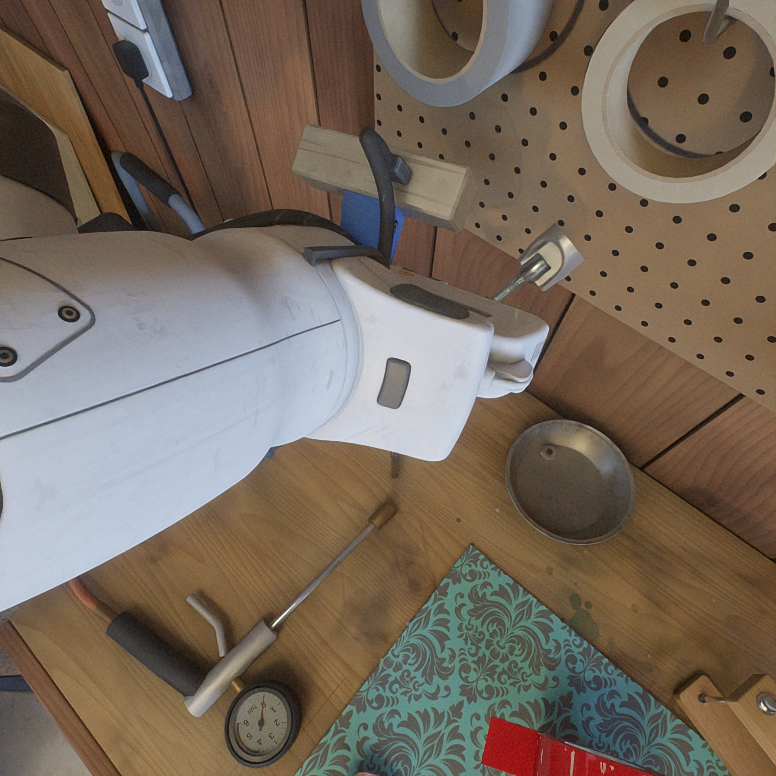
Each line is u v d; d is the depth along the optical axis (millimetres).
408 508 597
